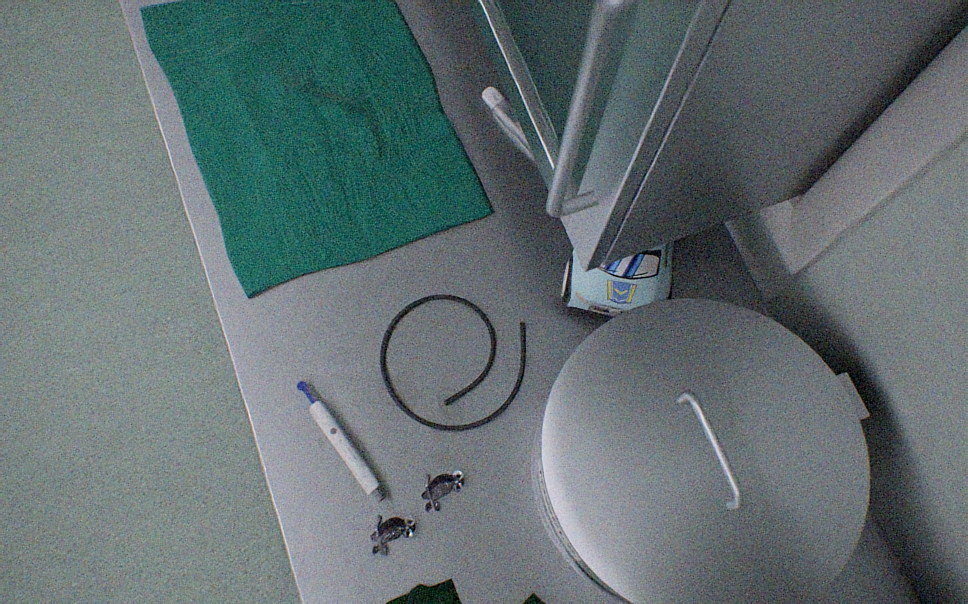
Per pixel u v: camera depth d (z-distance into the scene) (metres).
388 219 0.919
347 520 0.824
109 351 1.751
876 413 0.788
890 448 0.787
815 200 0.737
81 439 1.696
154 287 1.793
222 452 1.691
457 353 0.876
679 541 0.664
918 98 0.576
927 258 0.644
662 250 0.826
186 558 1.631
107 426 1.705
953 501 0.723
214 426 1.707
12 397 1.720
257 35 0.981
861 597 0.811
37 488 1.667
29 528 1.645
